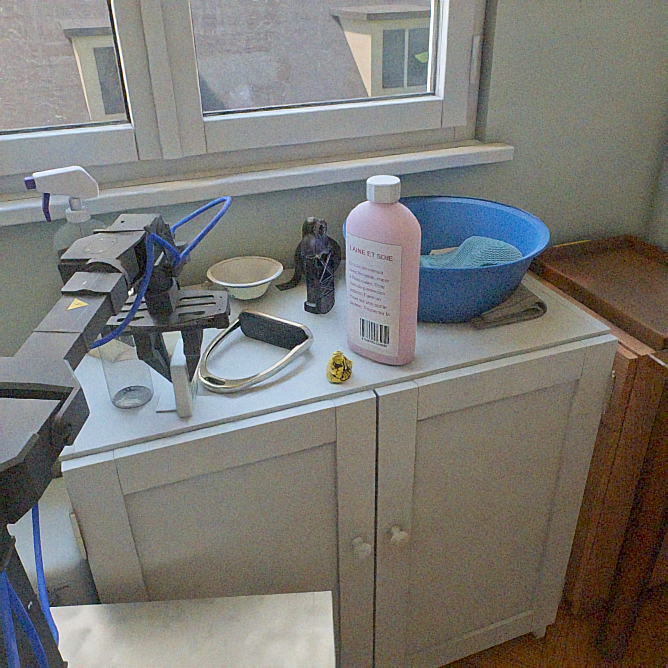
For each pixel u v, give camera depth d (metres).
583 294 1.268
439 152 1.239
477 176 1.323
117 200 1.051
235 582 0.980
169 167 1.135
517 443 1.063
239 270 1.174
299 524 0.971
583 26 1.252
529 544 1.209
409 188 1.280
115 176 1.110
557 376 1.010
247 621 0.811
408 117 1.224
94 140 1.051
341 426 0.900
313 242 1.025
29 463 0.411
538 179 1.379
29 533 1.029
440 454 1.010
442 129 1.287
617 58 1.312
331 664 0.760
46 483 0.432
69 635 0.799
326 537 1.005
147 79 1.037
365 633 1.140
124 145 1.070
